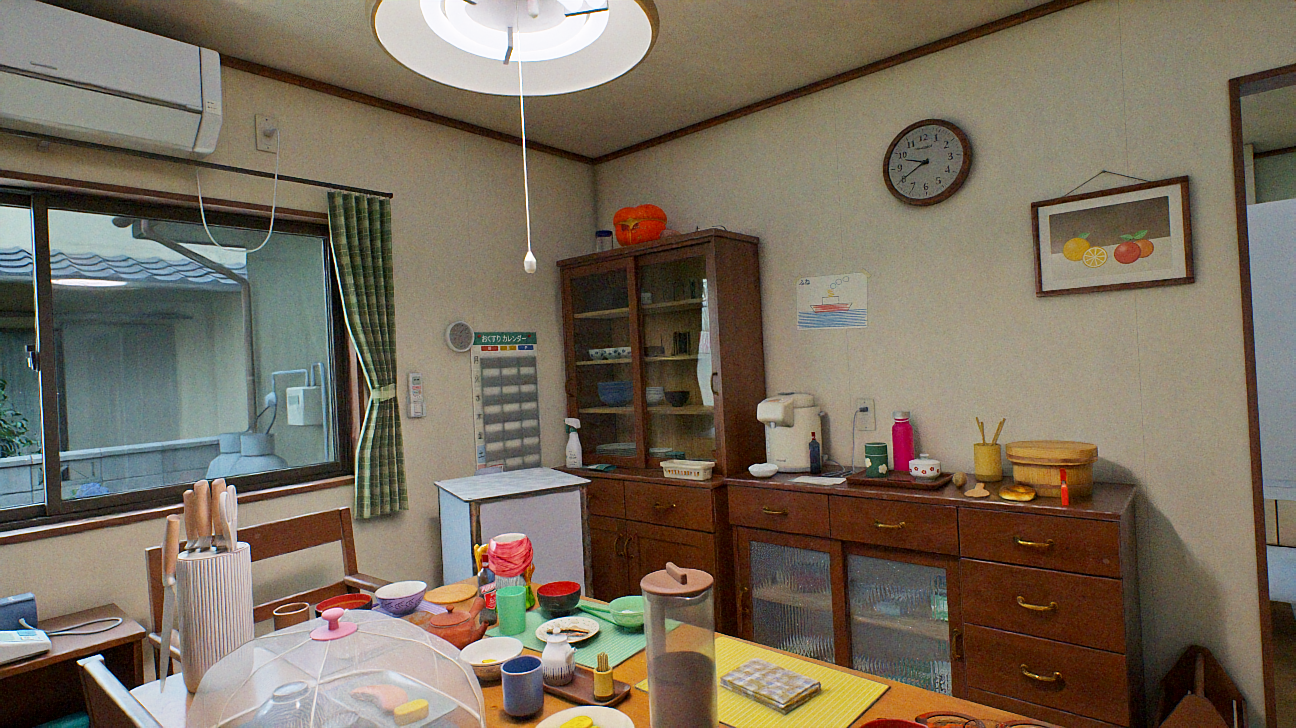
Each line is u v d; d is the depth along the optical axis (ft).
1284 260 8.023
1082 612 5.741
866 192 8.326
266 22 6.527
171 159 6.530
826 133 8.649
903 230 8.041
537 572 7.029
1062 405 7.015
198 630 3.962
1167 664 6.503
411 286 8.727
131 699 2.817
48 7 5.522
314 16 6.465
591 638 4.473
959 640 6.552
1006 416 7.367
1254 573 6.069
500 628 4.633
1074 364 6.933
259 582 7.202
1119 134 6.625
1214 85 6.148
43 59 5.483
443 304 9.078
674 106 9.225
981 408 7.531
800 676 3.671
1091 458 6.137
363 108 8.334
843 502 7.142
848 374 8.552
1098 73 6.723
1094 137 6.761
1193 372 6.308
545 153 10.607
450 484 7.625
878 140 8.207
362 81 7.935
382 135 8.511
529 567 5.145
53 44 5.536
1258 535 6.024
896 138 7.917
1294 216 7.955
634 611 4.715
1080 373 6.901
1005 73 7.271
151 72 6.045
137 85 5.961
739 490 8.005
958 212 7.628
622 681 3.754
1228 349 6.139
